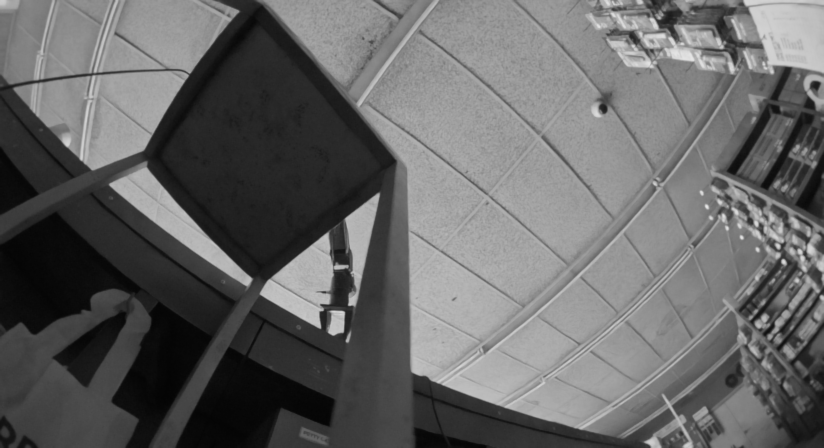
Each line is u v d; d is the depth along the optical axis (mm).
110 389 215
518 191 2143
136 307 326
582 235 2305
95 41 1491
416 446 754
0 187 376
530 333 2856
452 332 2835
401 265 190
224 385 638
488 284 2544
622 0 756
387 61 1670
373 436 81
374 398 94
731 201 1487
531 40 1641
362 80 1761
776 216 940
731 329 3169
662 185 1960
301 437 425
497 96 1831
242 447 531
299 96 391
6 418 86
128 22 1475
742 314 2161
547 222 2255
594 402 3726
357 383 106
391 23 1636
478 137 1968
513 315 2728
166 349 541
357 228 2313
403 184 346
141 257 406
